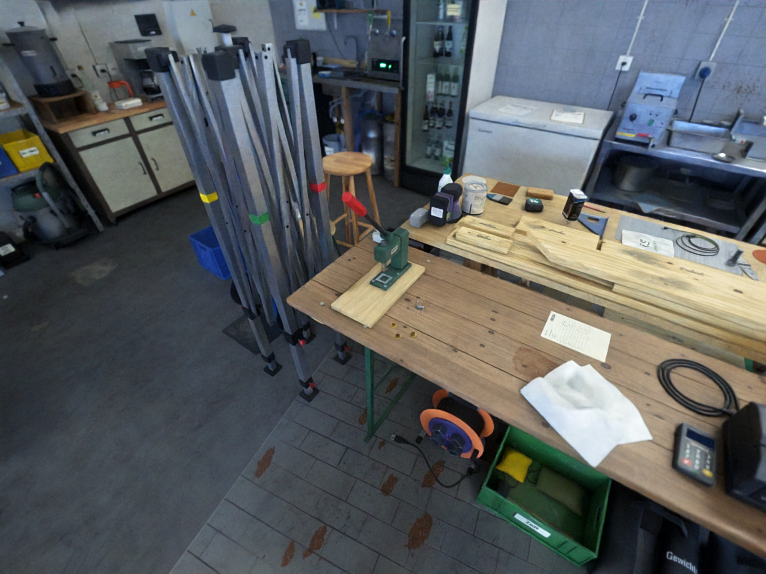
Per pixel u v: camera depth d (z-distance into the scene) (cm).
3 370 187.1
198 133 103.2
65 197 274.9
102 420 164.9
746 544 63.5
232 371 186.4
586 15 246.2
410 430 160.7
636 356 96.6
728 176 250.4
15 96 252.6
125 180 297.7
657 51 235.6
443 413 135.3
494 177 283.4
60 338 204.8
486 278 123.2
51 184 289.9
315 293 118.1
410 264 125.0
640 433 79.2
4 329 210.6
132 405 171.1
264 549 126.2
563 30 258.5
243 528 131.3
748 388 88.0
